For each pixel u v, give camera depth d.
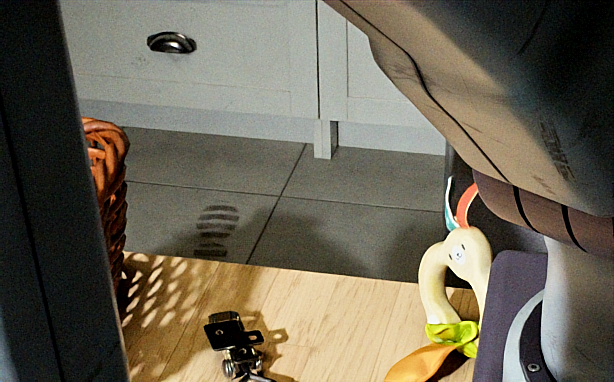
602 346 0.444
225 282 0.963
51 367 0.205
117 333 0.223
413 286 0.953
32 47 0.187
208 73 2.892
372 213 2.757
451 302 0.936
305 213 2.763
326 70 2.816
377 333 0.909
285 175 2.892
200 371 0.880
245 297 0.947
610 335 0.440
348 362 0.884
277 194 2.828
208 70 2.888
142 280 0.968
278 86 2.869
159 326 0.921
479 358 0.534
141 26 2.872
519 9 0.282
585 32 0.301
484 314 0.562
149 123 3.074
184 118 3.047
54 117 0.195
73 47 2.934
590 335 0.447
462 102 0.315
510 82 0.297
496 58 0.288
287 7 2.766
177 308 0.938
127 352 0.898
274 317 0.927
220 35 2.841
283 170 2.910
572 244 0.395
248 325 0.920
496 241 1.513
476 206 1.497
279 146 2.998
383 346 0.897
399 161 2.929
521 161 0.338
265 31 2.813
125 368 0.228
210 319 0.906
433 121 0.346
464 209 0.848
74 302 0.208
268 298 0.945
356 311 0.930
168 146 3.010
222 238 2.694
